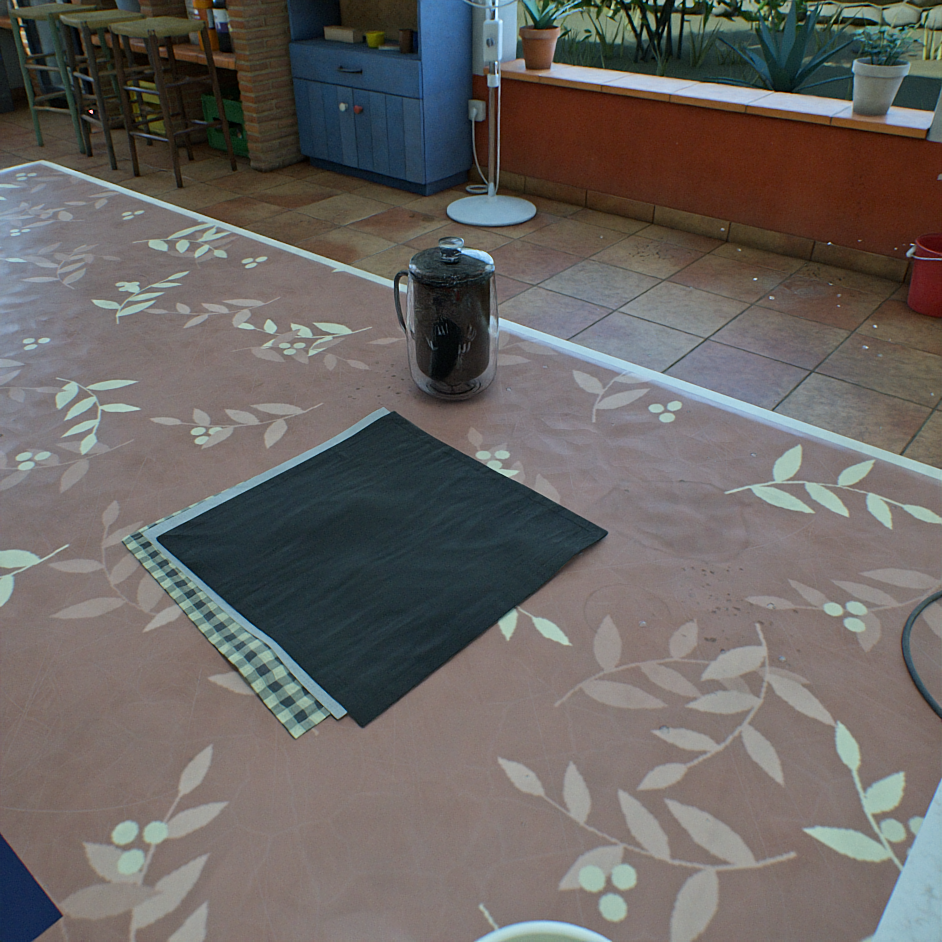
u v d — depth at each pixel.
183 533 0.643
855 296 2.806
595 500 0.677
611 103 3.320
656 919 0.403
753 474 0.700
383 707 0.507
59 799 0.461
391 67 3.528
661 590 0.590
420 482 0.693
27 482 0.708
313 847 0.436
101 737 0.494
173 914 0.409
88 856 0.434
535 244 3.252
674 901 0.410
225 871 0.426
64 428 0.778
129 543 0.638
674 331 2.610
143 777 0.472
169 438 0.762
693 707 0.507
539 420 0.777
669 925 0.401
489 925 0.402
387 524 0.647
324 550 0.623
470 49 3.623
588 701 0.511
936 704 0.501
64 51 4.524
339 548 0.624
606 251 3.177
